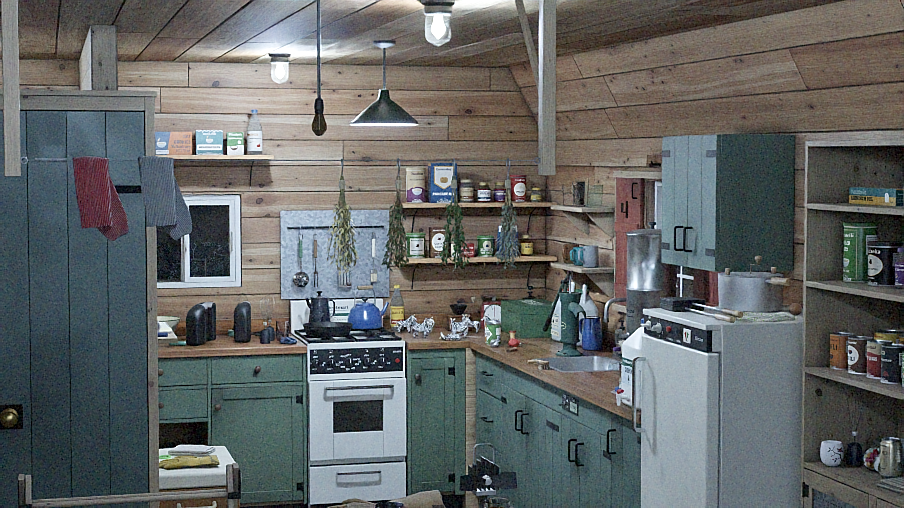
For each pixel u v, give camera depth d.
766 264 5.781
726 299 5.466
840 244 4.996
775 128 5.918
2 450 5.341
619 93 7.237
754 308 5.414
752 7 5.178
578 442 6.429
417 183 8.316
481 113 8.559
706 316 5.303
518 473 7.264
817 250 4.976
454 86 8.510
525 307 8.052
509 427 7.395
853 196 4.926
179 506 6.092
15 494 5.361
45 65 7.943
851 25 5.013
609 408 5.977
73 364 5.385
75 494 5.413
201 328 7.748
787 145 5.774
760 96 5.889
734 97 6.108
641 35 6.357
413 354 7.902
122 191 5.390
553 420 6.744
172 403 7.600
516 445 7.288
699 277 6.598
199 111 8.158
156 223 3.846
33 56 7.735
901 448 4.728
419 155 8.483
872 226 4.877
